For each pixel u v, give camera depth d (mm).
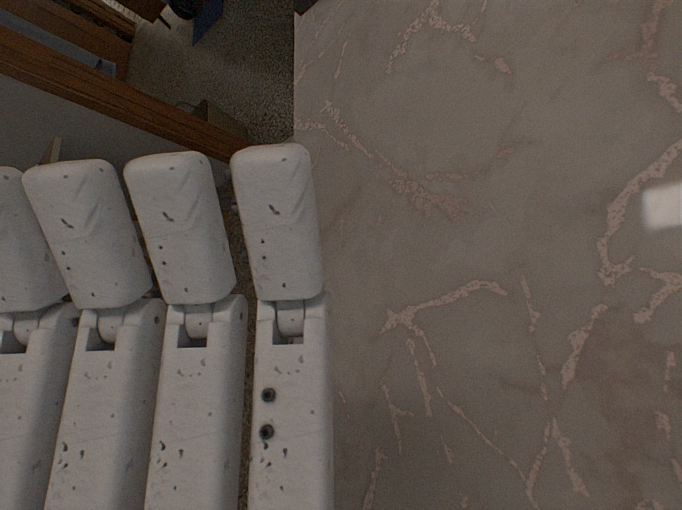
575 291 181
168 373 73
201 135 1521
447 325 222
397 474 227
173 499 67
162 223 68
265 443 68
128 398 74
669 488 148
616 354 166
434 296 231
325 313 76
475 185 226
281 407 69
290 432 68
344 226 295
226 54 2288
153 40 3412
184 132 1464
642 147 173
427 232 243
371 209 279
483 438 198
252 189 64
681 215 160
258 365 73
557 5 211
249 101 1987
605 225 178
